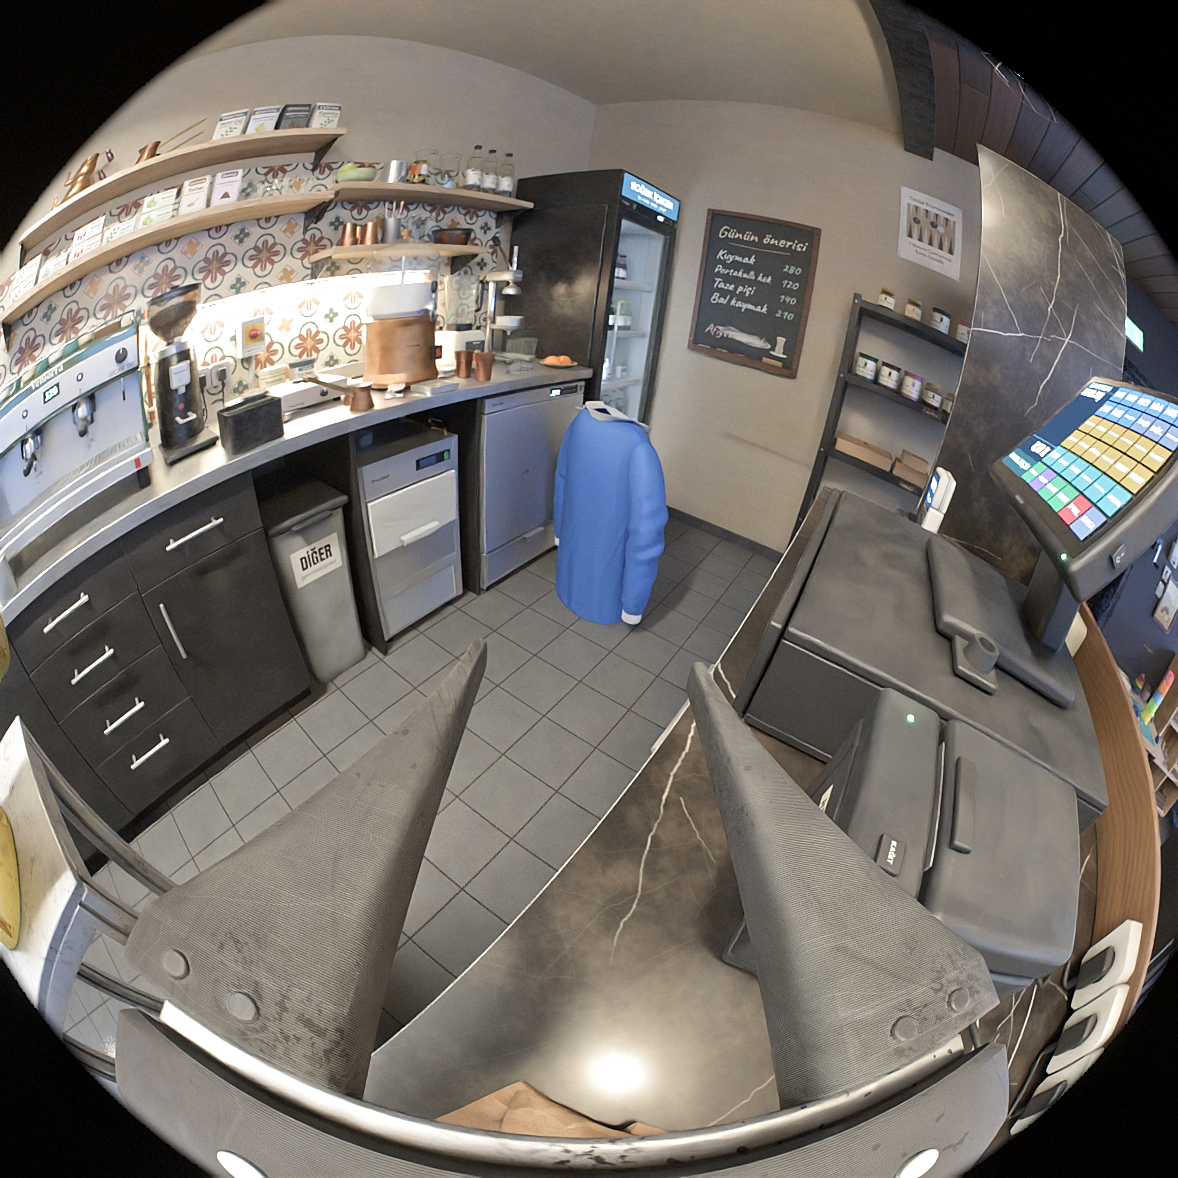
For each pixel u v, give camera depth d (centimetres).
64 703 52.8
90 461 58.8
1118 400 16.7
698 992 20.4
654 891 26.3
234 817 100.1
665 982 21.0
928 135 60.3
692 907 25.4
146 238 44.5
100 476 56.2
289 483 130.3
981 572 40.7
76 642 55.8
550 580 213.9
